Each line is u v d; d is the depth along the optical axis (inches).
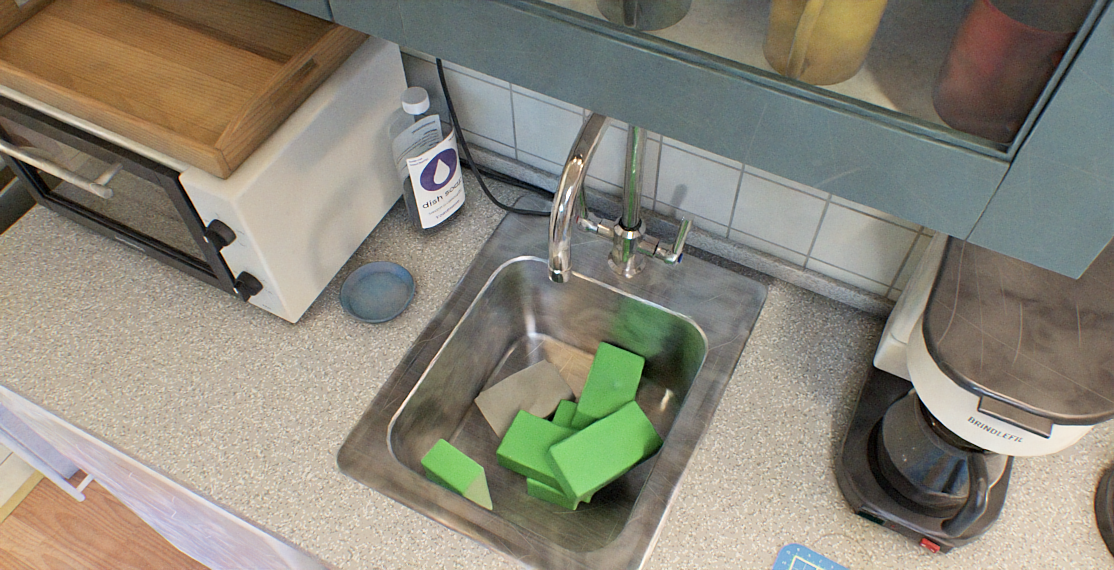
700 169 41.48
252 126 35.10
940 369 27.34
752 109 21.60
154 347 41.89
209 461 38.36
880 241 39.54
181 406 39.98
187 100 37.17
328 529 36.53
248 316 42.96
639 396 47.80
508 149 47.40
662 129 23.63
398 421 39.93
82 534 73.12
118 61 38.70
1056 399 26.32
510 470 45.21
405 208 47.16
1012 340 27.57
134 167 36.09
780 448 38.73
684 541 36.23
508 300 46.98
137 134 35.47
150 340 42.12
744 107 21.68
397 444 40.23
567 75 23.76
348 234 43.22
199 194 35.22
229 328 42.54
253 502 37.23
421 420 42.17
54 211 47.06
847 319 42.84
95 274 44.51
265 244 37.26
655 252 42.84
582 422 43.75
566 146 44.87
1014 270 29.22
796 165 22.34
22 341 42.09
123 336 42.26
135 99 37.21
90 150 36.95
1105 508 36.16
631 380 45.43
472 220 46.65
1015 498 37.35
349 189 41.75
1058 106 17.74
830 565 35.50
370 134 41.63
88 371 41.09
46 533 73.17
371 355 41.61
